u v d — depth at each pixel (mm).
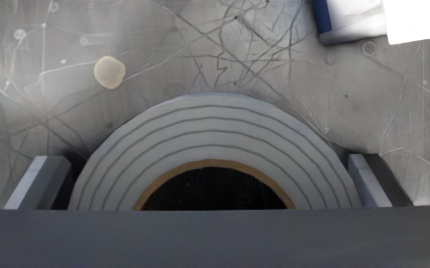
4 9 207
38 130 209
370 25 141
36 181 180
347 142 216
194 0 212
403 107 217
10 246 125
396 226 136
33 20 208
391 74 216
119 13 210
